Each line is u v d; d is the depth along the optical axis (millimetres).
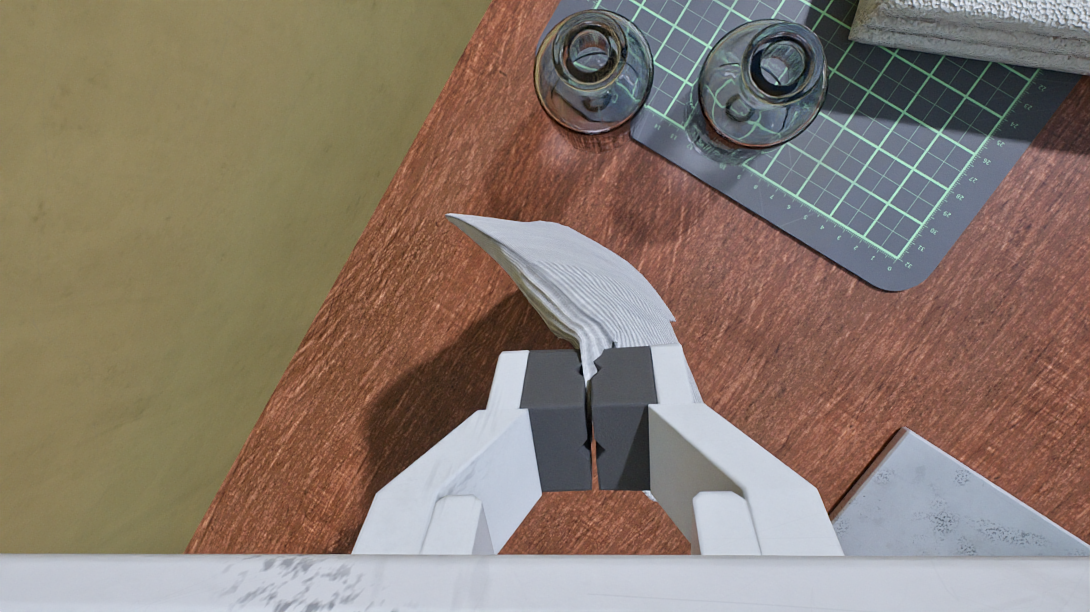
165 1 283
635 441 86
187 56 313
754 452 71
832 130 373
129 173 322
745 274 395
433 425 442
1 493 375
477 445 78
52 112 264
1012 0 298
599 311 107
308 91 424
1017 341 376
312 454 459
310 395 453
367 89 496
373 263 431
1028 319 374
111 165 309
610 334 99
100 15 259
